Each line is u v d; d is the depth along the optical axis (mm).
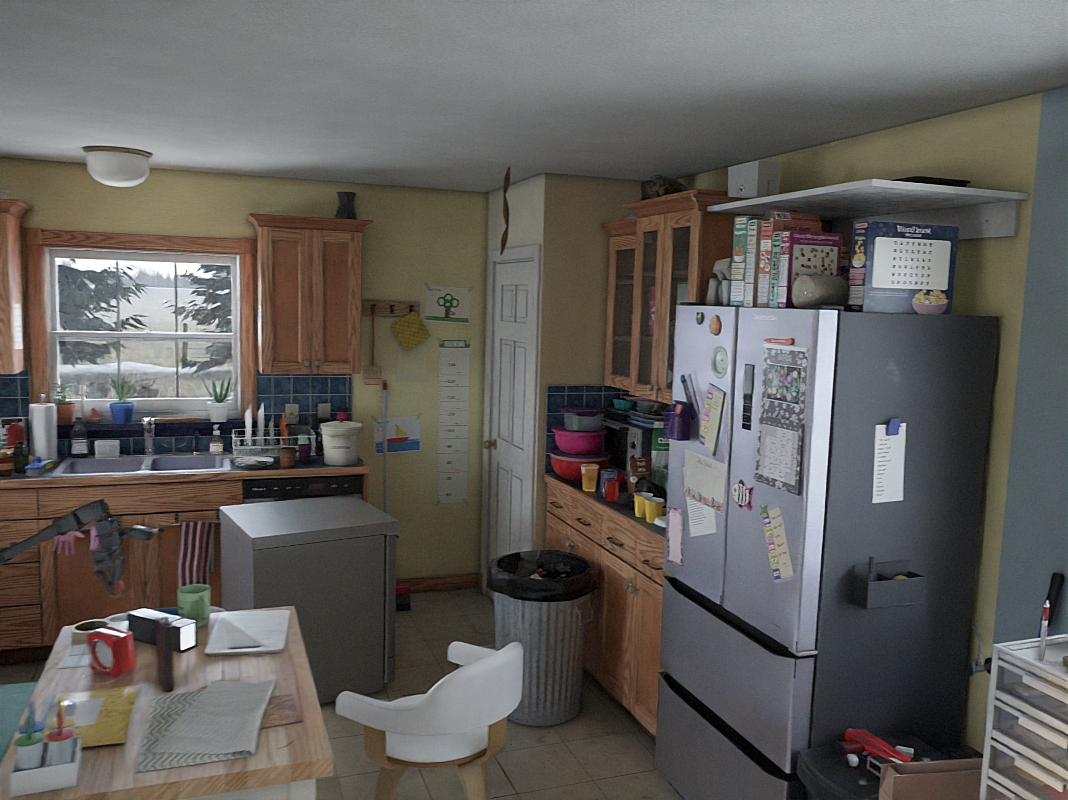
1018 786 2015
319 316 4721
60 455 4649
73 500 4157
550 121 3117
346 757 3465
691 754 3044
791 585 2503
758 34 2048
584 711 3913
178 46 2296
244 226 4838
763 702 2638
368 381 5172
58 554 4170
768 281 2757
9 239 4204
